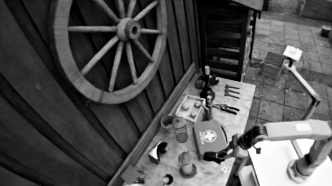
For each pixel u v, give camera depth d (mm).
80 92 561
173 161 1059
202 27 1504
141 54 913
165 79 1213
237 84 1432
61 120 580
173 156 1084
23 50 405
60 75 556
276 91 2320
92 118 740
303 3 3730
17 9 368
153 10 898
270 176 961
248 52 2338
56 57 462
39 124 516
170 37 1129
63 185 625
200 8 1376
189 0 1234
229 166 963
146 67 936
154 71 945
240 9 1224
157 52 942
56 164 584
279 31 3533
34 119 496
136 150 1048
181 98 1437
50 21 421
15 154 432
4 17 334
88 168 772
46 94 507
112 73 701
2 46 350
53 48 447
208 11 1379
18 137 436
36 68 455
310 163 747
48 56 498
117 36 661
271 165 1011
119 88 829
